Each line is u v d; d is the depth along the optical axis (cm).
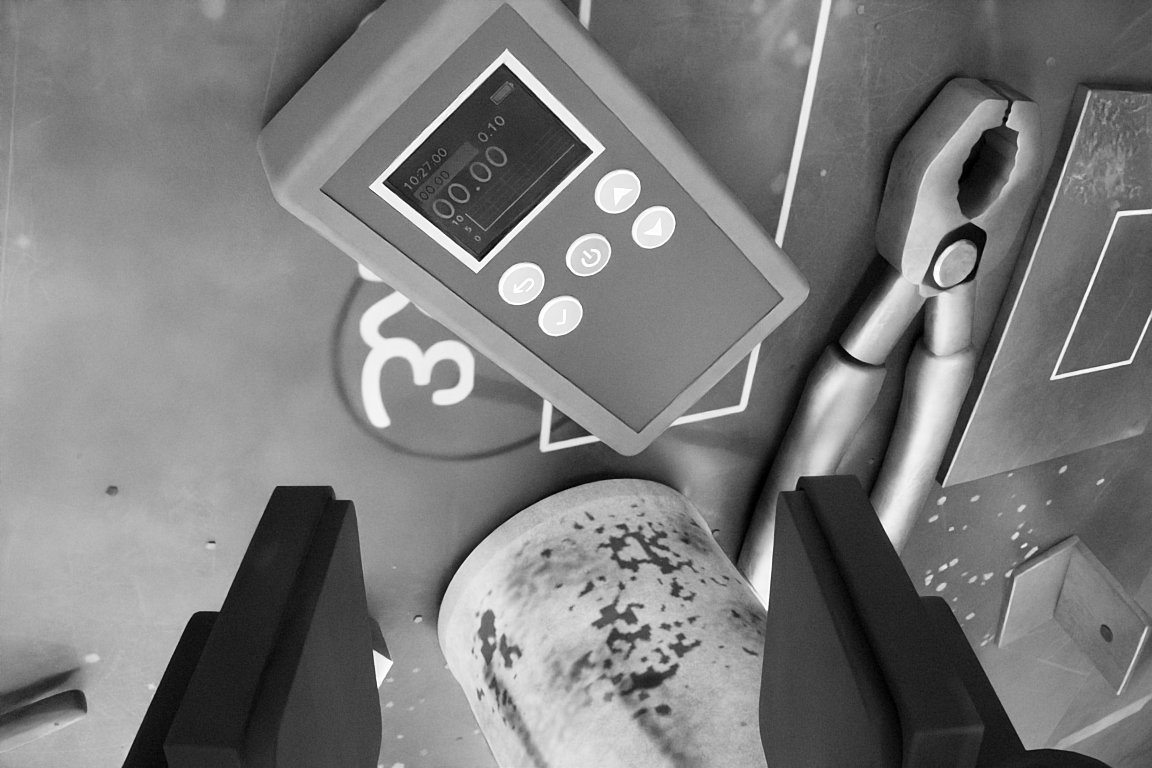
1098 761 6.8
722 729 25.9
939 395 34.7
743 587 31.2
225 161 22.7
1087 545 50.2
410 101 20.7
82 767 32.2
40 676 29.2
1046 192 33.3
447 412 29.4
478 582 31.5
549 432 31.3
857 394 32.8
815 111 28.1
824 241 31.0
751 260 26.6
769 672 10.9
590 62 21.7
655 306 26.3
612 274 25.2
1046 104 31.2
